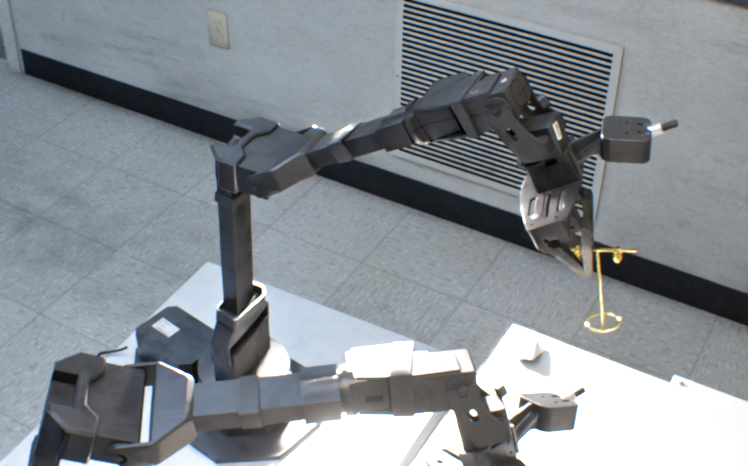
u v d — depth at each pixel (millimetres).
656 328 2677
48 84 3610
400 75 2824
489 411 940
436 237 2963
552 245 1042
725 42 2312
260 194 1141
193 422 909
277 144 1177
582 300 2760
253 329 1378
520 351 1306
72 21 3394
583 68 2528
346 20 2826
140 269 2832
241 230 1260
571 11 2470
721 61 2341
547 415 980
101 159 3246
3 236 2935
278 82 3074
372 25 2791
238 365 1357
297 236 2957
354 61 2888
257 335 1385
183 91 3302
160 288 2772
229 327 1319
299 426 1420
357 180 3119
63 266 2836
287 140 1184
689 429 1134
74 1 3337
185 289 1651
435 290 2784
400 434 1423
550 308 2734
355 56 2877
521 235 2914
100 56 3415
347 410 919
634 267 2774
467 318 2700
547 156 984
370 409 929
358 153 1088
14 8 3512
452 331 2661
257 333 1384
